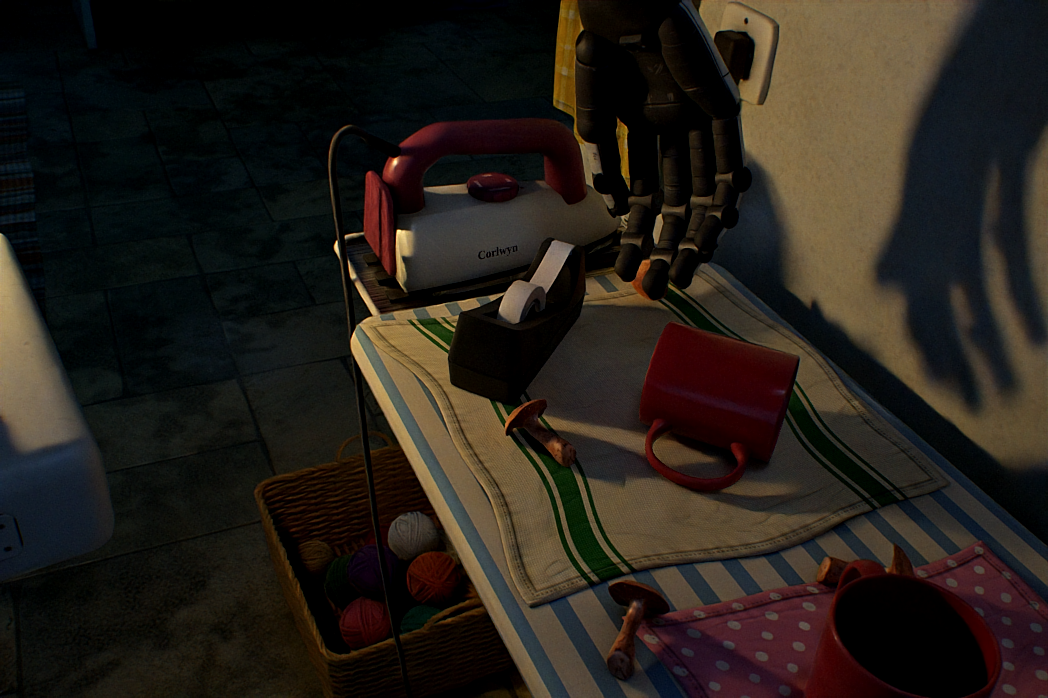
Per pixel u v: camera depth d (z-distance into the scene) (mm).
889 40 831
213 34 4175
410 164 899
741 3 997
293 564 1733
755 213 1040
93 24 4185
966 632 515
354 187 3081
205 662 1625
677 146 786
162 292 2525
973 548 685
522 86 3898
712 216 749
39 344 627
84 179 3016
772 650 604
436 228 917
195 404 2167
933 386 857
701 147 765
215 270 2628
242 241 2763
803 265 985
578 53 746
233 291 2549
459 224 926
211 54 3976
